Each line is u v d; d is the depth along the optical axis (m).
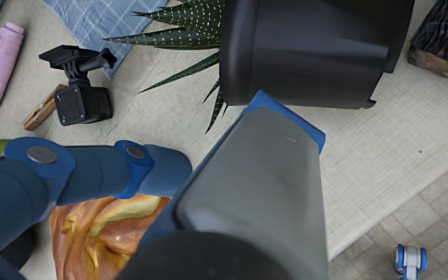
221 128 0.252
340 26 0.139
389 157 0.195
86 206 0.243
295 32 0.142
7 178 0.069
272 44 0.146
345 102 0.167
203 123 0.260
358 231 0.198
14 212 0.067
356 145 0.205
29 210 0.072
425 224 0.940
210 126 0.191
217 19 0.176
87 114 0.275
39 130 0.356
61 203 0.088
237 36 0.146
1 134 0.389
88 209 0.244
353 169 0.204
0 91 0.387
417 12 0.200
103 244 0.232
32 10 0.396
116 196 0.110
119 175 0.101
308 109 0.222
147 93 0.292
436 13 0.168
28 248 0.308
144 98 0.292
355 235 0.199
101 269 0.221
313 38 0.142
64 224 0.253
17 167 0.073
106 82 0.318
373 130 0.202
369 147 0.201
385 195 0.194
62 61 0.283
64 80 0.348
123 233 0.221
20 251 0.298
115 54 0.314
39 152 0.082
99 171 0.094
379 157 0.198
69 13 0.358
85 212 0.244
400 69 0.200
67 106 0.280
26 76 0.382
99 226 0.245
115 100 0.309
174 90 0.278
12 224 0.067
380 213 0.194
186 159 0.127
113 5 0.328
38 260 0.326
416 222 0.950
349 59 0.144
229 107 0.251
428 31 0.170
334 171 0.209
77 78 0.284
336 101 0.167
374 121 0.202
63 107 0.283
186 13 0.173
